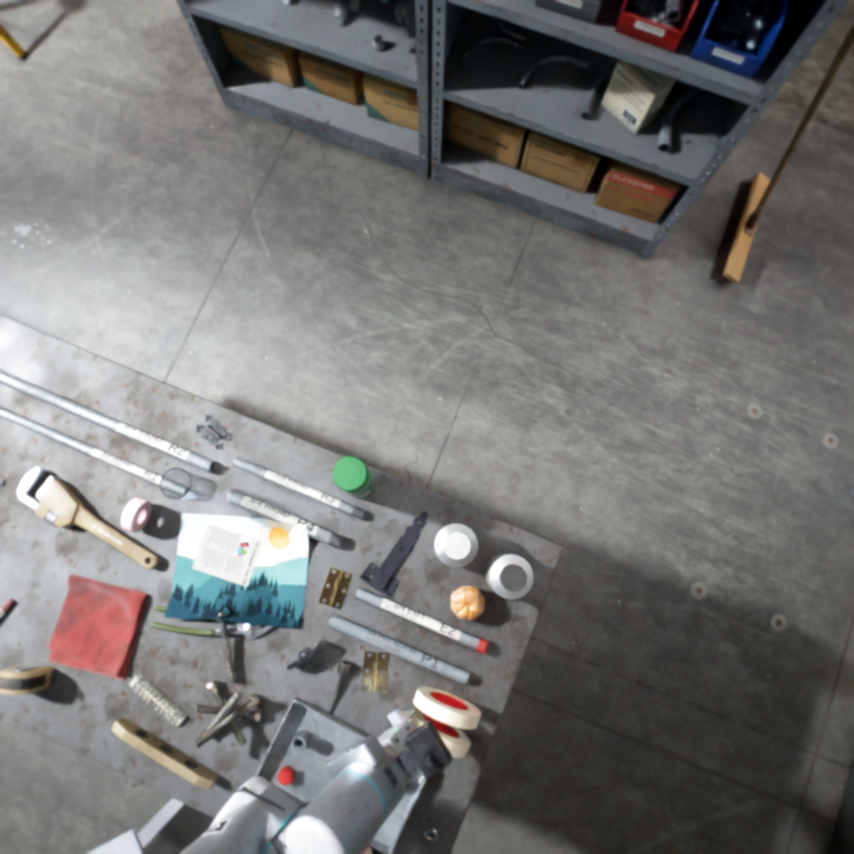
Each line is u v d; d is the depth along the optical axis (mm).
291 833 788
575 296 2262
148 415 1288
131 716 1175
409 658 1167
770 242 2298
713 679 2005
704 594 2056
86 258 2309
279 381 2210
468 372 2210
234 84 2310
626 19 1424
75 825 1935
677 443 2155
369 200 2343
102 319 2261
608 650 2026
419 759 903
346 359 2224
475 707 1138
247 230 2324
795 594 2053
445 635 1178
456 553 1106
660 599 2055
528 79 1848
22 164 2389
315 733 1164
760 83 1452
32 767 1969
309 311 2260
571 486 2130
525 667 2018
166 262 2302
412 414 2183
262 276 2288
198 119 2418
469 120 2088
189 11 1959
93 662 1187
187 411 1289
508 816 1932
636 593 2060
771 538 2090
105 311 2267
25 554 1235
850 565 2070
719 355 2215
